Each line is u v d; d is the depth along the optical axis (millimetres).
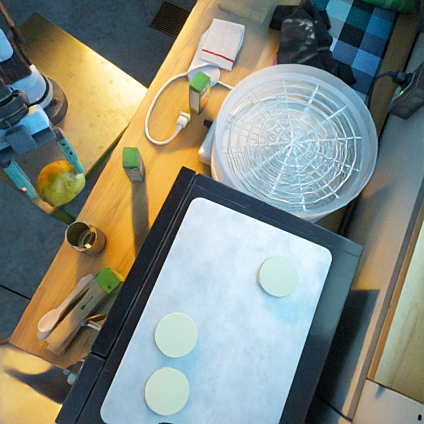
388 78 1040
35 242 1767
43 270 1740
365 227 833
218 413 562
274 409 568
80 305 832
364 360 594
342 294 626
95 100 1143
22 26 1185
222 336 588
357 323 671
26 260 1745
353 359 628
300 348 591
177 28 2077
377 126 1003
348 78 1008
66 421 558
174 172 938
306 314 603
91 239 781
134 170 834
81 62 1169
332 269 634
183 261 610
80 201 1825
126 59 2018
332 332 610
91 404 564
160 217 638
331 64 997
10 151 594
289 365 584
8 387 771
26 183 638
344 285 629
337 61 1040
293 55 995
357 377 591
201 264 611
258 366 581
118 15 2077
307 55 1007
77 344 832
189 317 587
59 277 862
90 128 1121
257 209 650
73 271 867
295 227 647
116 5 2091
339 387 632
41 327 807
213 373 574
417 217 654
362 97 1019
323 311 617
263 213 649
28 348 824
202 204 634
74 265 871
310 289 613
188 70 987
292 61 1006
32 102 1014
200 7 1054
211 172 895
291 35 979
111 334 590
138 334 580
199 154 885
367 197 905
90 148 1107
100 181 920
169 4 2112
